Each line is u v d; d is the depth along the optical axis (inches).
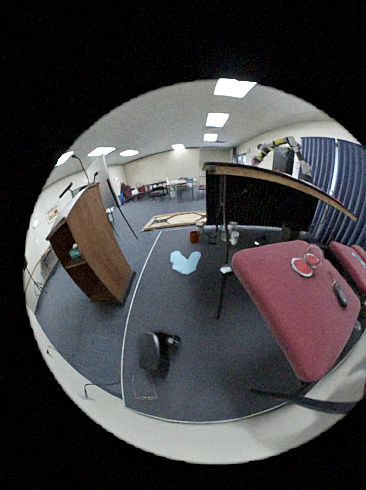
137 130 42.18
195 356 19.89
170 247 45.26
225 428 7.40
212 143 162.97
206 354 20.32
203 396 13.80
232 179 40.69
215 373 17.51
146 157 176.30
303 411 5.37
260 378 16.23
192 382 15.87
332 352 4.77
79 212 13.98
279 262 11.67
